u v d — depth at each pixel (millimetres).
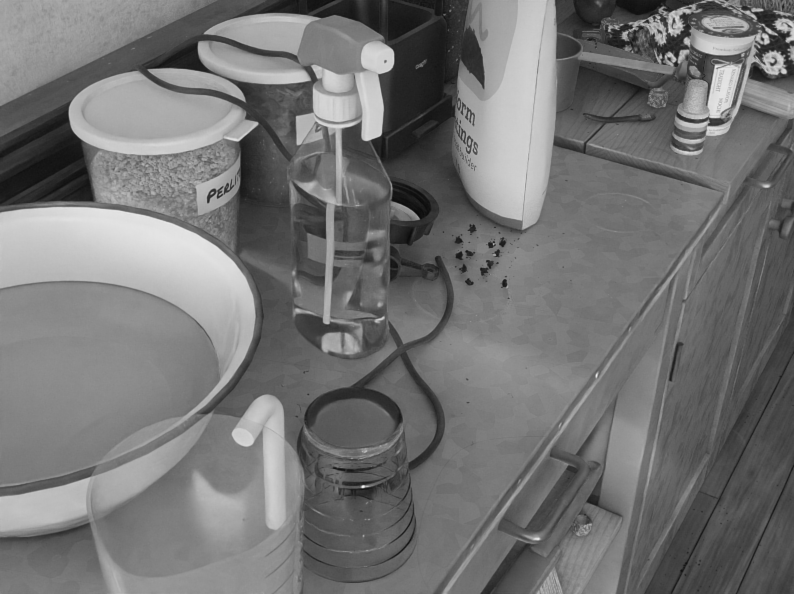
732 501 1865
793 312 2303
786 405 2066
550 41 917
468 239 997
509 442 785
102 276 841
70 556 693
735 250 1375
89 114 883
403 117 1096
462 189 1068
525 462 770
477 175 1011
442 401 819
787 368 2154
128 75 933
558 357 864
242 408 808
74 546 700
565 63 1169
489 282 944
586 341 881
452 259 970
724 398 1692
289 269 952
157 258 824
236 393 821
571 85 1194
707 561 1759
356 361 854
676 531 1691
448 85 1254
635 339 1026
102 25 990
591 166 1110
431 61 1103
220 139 864
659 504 1522
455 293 929
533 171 982
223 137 865
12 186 927
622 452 1225
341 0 1131
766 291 1790
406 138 1108
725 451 1963
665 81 1244
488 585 1183
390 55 716
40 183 955
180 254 813
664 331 1121
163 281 825
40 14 924
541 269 961
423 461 764
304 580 682
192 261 806
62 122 940
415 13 1122
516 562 1129
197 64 1067
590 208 1045
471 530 718
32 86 941
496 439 787
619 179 1091
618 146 1146
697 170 1109
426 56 1092
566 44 1220
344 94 755
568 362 859
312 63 761
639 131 1174
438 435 781
